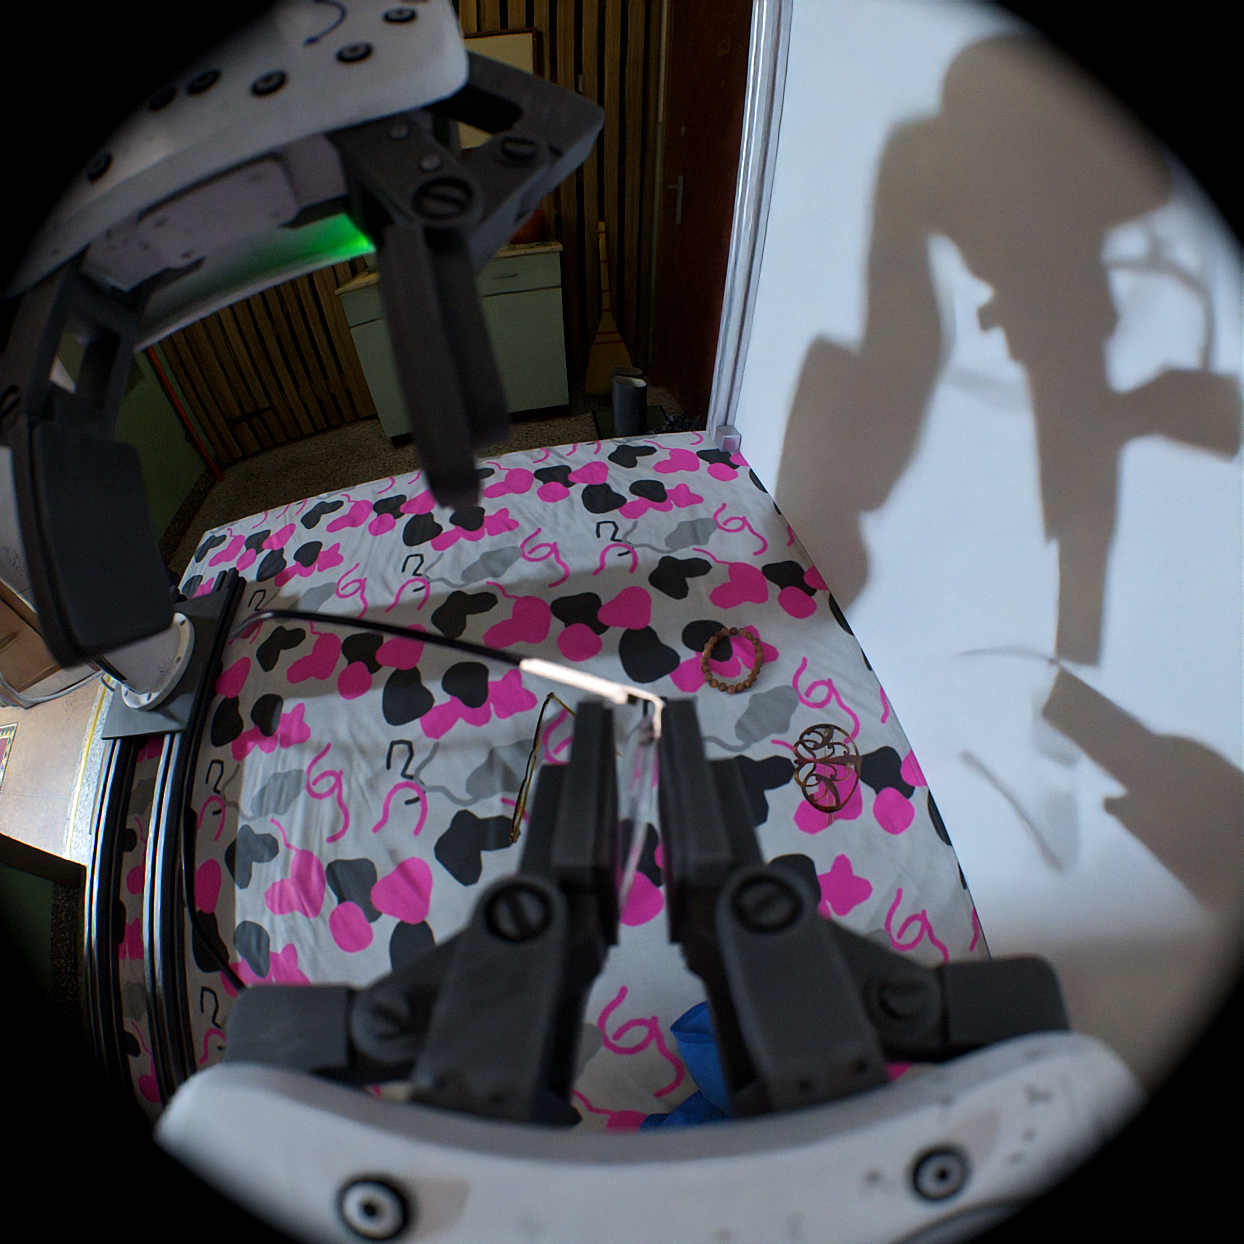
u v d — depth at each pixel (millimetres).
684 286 1628
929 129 138
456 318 52
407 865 274
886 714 356
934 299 213
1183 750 103
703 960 50
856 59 142
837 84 174
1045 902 180
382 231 56
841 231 266
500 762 329
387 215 55
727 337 473
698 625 410
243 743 315
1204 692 94
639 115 1158
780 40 177
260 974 199
